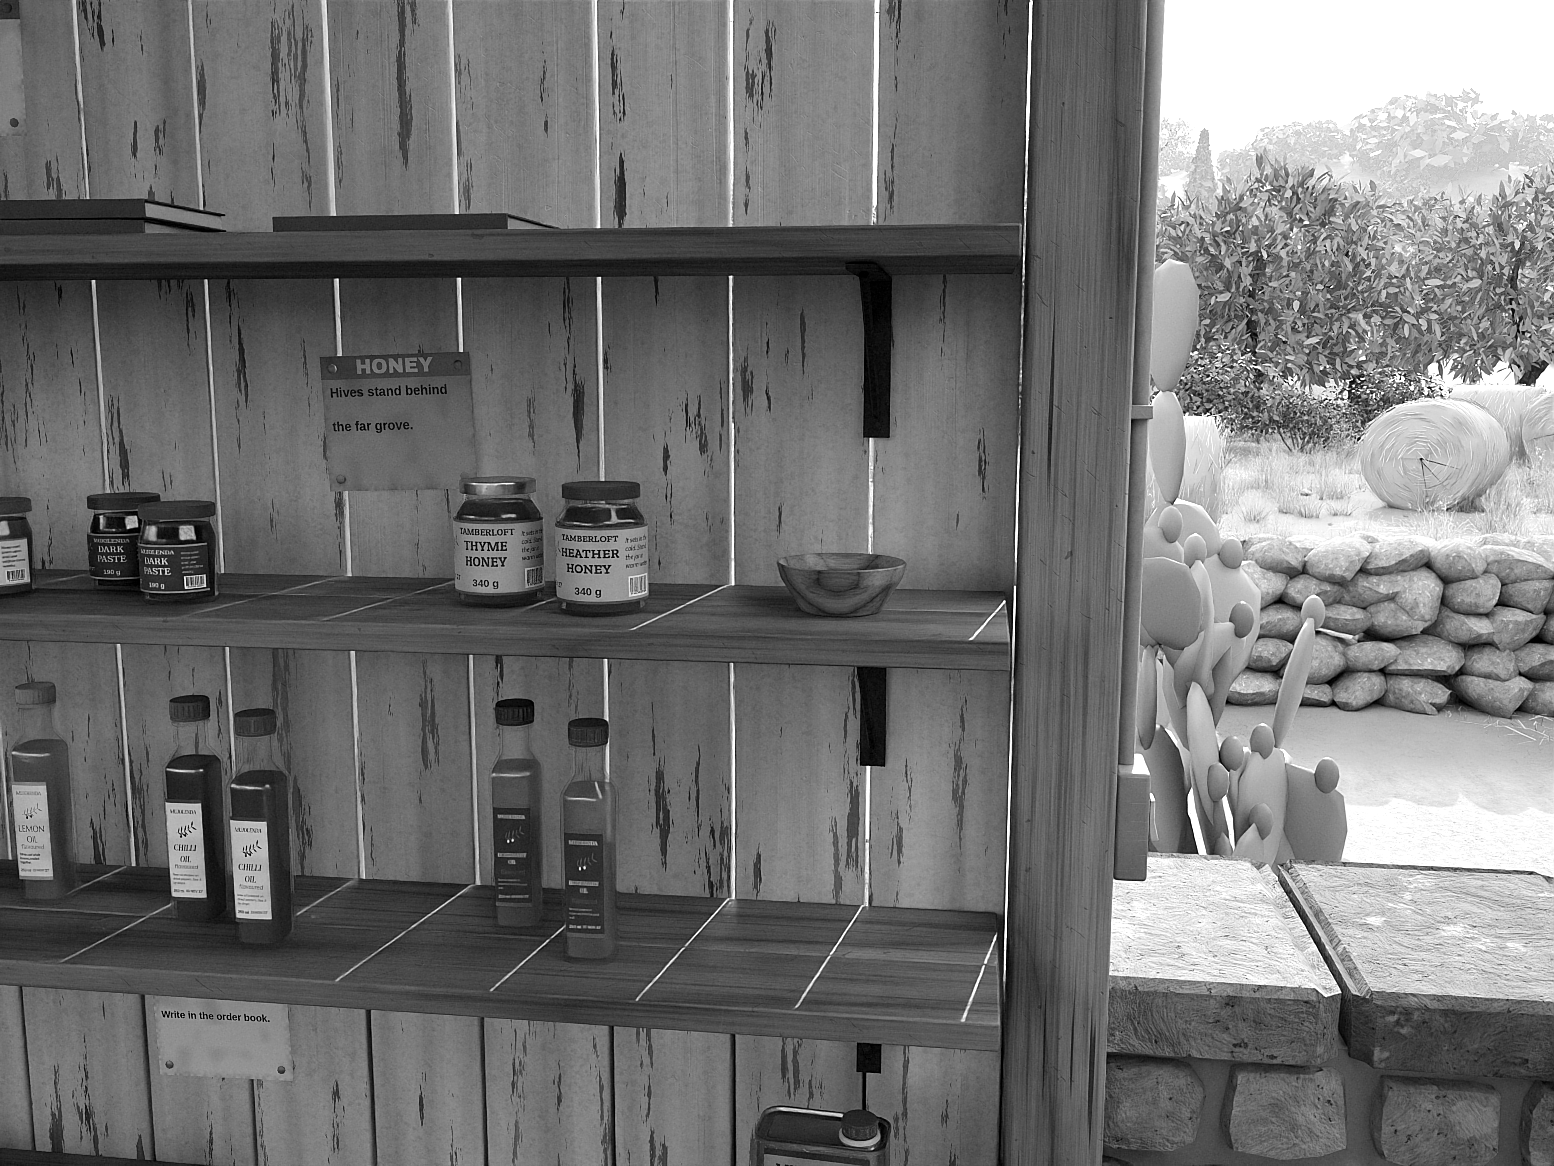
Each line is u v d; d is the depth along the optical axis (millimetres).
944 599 1295
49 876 1396
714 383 1354
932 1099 1432
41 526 1473
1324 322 29514
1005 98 1279
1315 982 1437
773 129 1312
